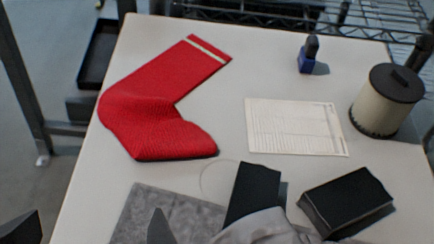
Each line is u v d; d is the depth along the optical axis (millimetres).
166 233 103
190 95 602
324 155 554
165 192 484
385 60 714
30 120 1217
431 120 1690
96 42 1394
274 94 624
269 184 482
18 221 112
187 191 493
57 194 1271
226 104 598
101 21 1443
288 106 609
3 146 1366
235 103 602
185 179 504
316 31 866
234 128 569
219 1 1304
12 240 106
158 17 723
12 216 1206
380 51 730
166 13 1720
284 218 409
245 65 662
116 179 493
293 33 737
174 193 484
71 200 467
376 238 479
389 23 2149
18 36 1745
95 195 475
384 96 528
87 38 1789
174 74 623
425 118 1694
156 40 679
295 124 586
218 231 458
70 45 1745
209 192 495
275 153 547
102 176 493
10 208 1222
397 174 547
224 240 422
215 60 655
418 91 537
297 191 511
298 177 525
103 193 478
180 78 618
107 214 461
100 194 477
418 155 574
